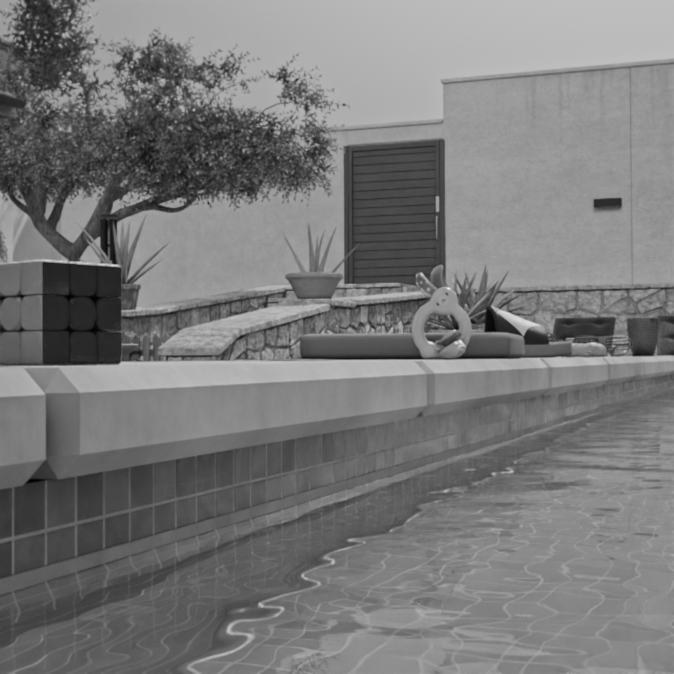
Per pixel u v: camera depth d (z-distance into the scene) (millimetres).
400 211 14034
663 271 13014
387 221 14088
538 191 13509
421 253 13935
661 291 12733
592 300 12987
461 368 1171
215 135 11538
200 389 640
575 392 1943
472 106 13795
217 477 716
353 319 9671
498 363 1339
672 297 12699
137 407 577
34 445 498
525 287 13223
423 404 1034
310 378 791
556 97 13457
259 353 7940
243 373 705
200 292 14977
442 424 1187
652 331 3423
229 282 14839
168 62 13279
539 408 1657
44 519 548
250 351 7795
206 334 7595
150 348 9989
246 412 694
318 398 802
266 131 11763
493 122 13705
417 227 13957
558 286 13096
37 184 12865
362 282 14183
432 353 1430
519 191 13585
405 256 14002
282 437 765
